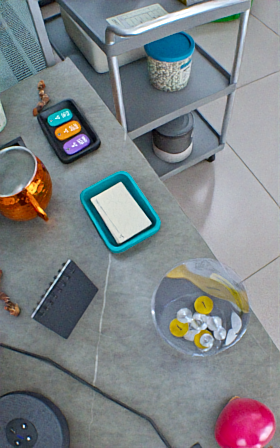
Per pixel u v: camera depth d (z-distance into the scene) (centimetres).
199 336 50.9
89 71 128.2
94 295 54.4
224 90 120.1
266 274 147.6
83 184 62.0
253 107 181.3
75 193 61.4
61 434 43.7
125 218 57.8
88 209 57.6
